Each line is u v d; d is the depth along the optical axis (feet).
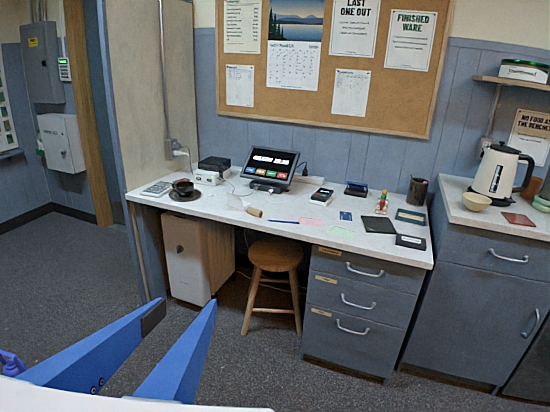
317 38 4.852
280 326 5.694
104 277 6.618
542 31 3.780
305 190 5.317
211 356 5.004
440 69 4.413
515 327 3.811
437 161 4.991
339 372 4.853
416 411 4.242
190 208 4.441
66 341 4.965
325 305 4.331
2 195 7.682
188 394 0.360
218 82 5.707
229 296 6.354
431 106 4.653
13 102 7.460
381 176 5.407
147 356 4.892
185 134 5.932
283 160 5.106
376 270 3.841
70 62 6.752
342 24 4.647
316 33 4.827
